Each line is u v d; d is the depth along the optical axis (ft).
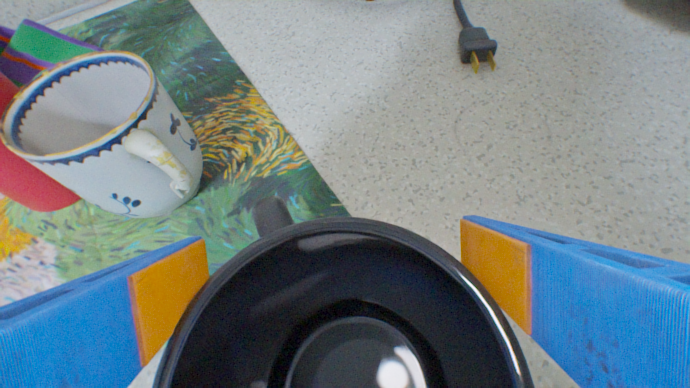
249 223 0.675
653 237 0.601
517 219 0.640
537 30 0.918
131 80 0.612
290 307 0.420
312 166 0.735
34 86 0.547
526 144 0.727
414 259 0.291
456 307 0.289
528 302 0.220
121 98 0.645
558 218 0.634
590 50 0.861
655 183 0.655
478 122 0.769
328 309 0.518
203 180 0.740
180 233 0.676
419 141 0.755
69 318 0.165
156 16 1.104
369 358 0.511
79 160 0.471
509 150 0.723
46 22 1.138
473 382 0.307
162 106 0.538
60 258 0.668
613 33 0.887
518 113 0.773
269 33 1.012
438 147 0.742
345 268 0.373
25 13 1.104
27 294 0.635
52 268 0.658
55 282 0.643
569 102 0.778
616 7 0.942
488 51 0.837
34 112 0.550
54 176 0.506
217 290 0.272
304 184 0.712
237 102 0.862
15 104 0.525
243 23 1.050
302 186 0.710
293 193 0.703
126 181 0.533
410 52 0.914
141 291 0.219
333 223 0.291
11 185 0.633
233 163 0.757
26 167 0.623
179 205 0.666
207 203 0.708
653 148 0.696
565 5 0.965
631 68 0.817
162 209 0.628
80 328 0.171
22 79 0.934
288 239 0.289
